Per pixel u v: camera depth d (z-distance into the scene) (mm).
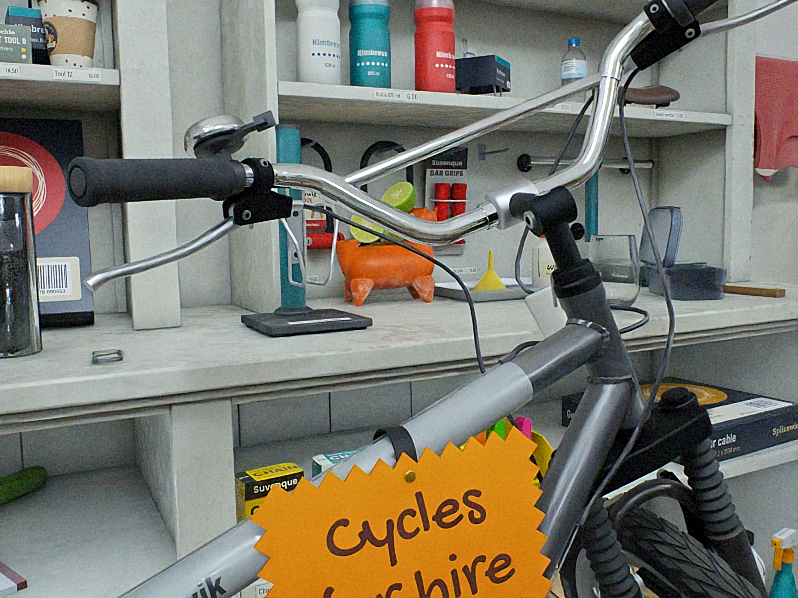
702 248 1761
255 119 577
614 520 680
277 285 1160
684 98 1780
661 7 687
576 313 616
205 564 460
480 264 1655
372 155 1513
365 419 1554
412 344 918
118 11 1021
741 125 1618
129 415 801
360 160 1501
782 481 1606
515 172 1680
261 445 1439
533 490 561
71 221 1122
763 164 1888
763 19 2041
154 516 1094
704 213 1749
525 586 556
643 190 1865
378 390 1563
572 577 990
